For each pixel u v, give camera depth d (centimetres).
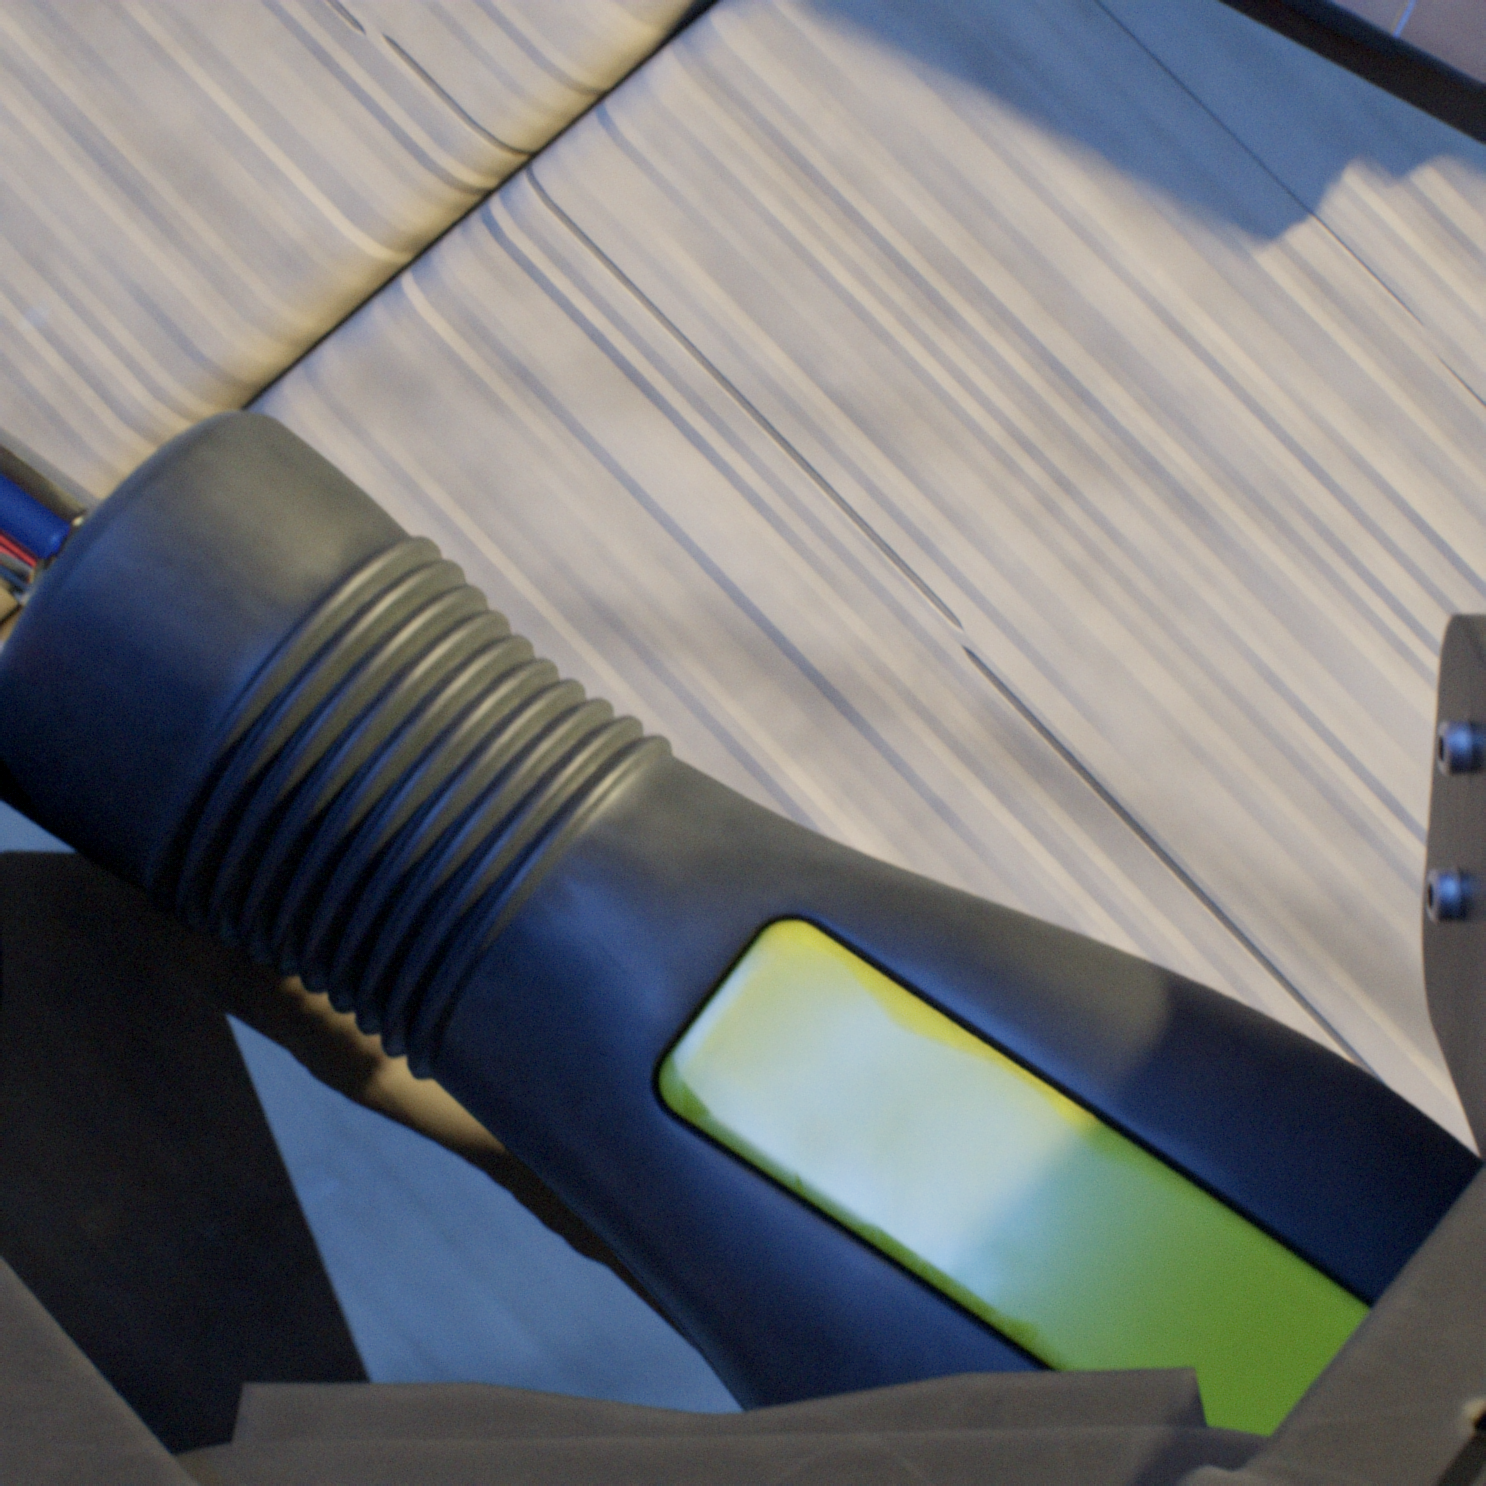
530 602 19.4
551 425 19.6
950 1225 16.0
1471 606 19.6
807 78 20.1
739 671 19.4
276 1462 11.4
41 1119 18.8
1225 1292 15.7
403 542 17.6
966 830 19.3
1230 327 19.9
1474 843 17.1
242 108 19.9
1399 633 19.6
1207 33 20.2
